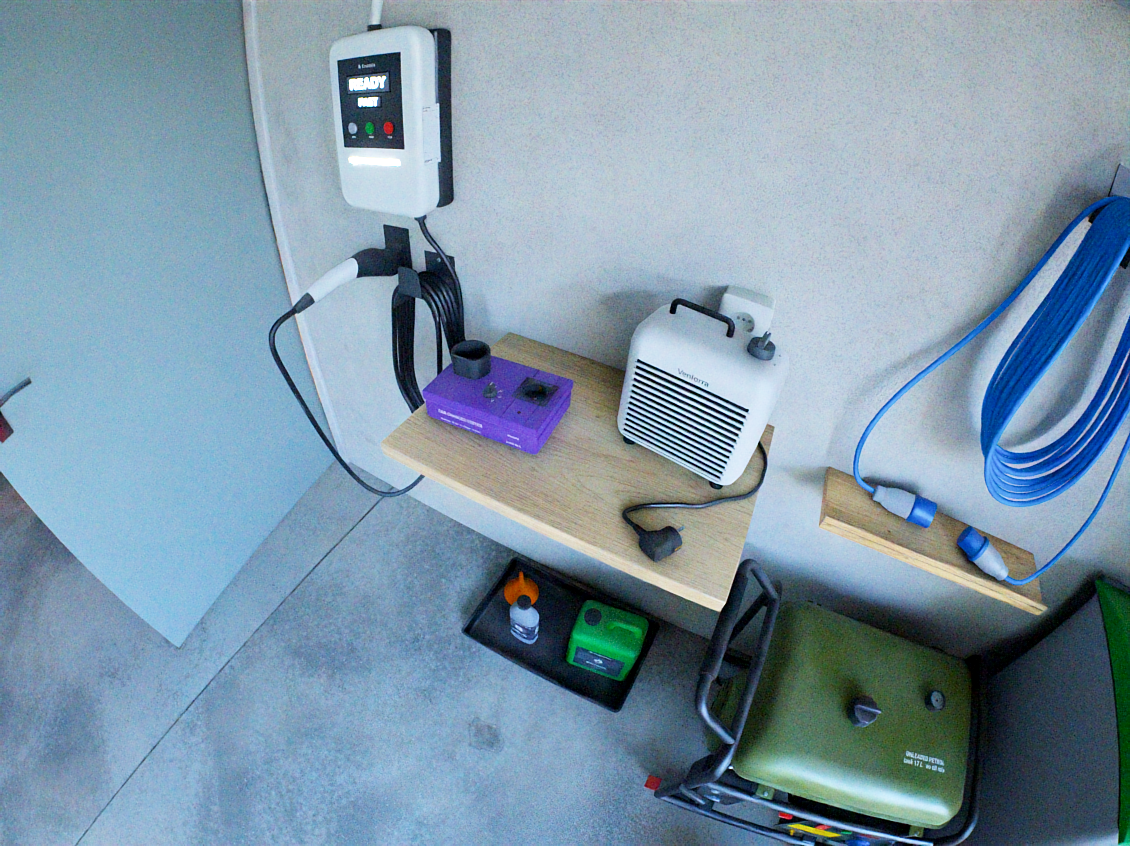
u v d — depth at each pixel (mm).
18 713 778
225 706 1072
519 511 676
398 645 1316
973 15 306
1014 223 437
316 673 1211
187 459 1126
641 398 697
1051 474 510
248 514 1419
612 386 900
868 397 717
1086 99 271
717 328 651
